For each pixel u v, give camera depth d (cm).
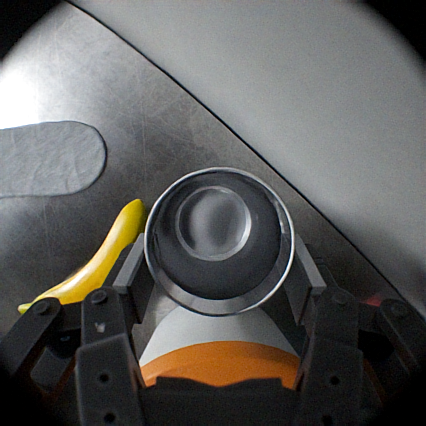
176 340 15.6
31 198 22.2
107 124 22.1
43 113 21.7
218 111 21.6
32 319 6.3
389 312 6.4
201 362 12.0
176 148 22.5
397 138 8.7
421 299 20.6
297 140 15.4
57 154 21.8
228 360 12.0
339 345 5.2
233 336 14.9
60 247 22.6
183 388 5.1
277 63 10.5
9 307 22.7
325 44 7.7
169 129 22.3
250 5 8.4
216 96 19.0
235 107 18.2
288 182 23.9
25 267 22.6
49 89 21.6
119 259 9.8
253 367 12.0
